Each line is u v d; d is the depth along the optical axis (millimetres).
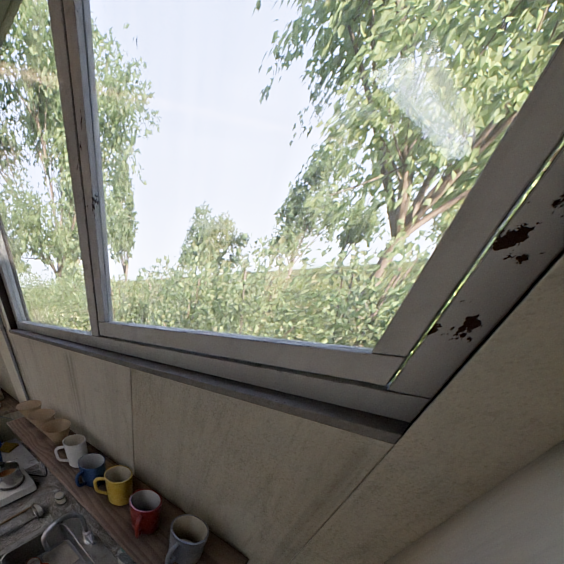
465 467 232
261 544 486
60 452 890
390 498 288
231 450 436
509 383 193
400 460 265
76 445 745
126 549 558
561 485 155
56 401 1028
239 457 430
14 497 1418
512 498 188
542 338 175
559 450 180
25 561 1276
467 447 225
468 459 228
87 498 693
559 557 124
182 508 651
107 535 1214
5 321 1061
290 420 335
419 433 245
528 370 185
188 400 460
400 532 296
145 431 619
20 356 1124
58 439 861
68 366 787
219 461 471
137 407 598
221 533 570
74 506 1385
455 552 203
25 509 1374
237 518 505
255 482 428
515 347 184
